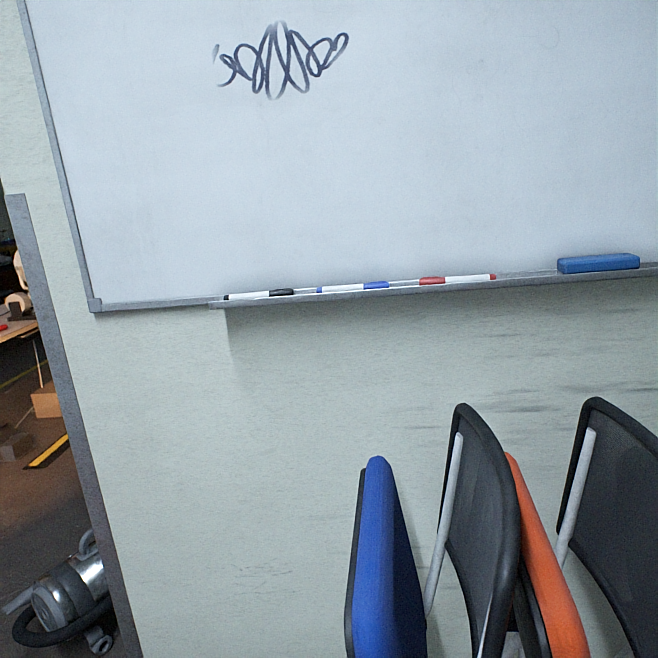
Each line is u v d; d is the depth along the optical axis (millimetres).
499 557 585
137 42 945
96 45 955
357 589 679
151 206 1028
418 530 1189
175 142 988
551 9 860
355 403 1117
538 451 1102
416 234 987
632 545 821
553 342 1033
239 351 1113
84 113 992
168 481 1227
